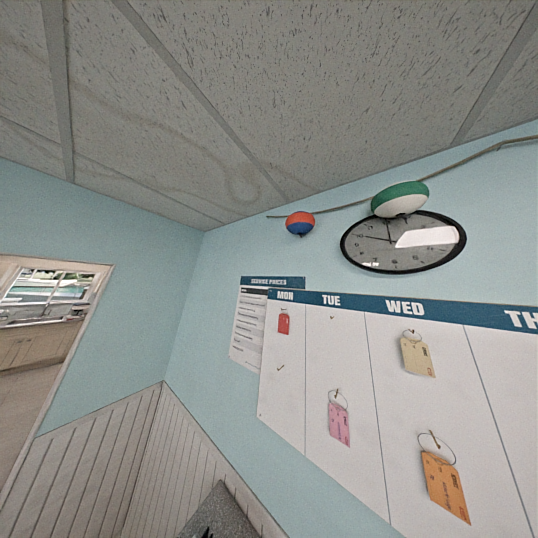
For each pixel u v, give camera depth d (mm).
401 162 509
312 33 260
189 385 798
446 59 281
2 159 587
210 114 394
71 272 2680
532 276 299
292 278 630
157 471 733
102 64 313
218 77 323
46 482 592
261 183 654
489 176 382
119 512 742
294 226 569
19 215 604
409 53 276
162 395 915
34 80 345
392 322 388
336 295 490
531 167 346
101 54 299
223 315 819
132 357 844
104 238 801
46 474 593
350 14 240
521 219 330
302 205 735
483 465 258
